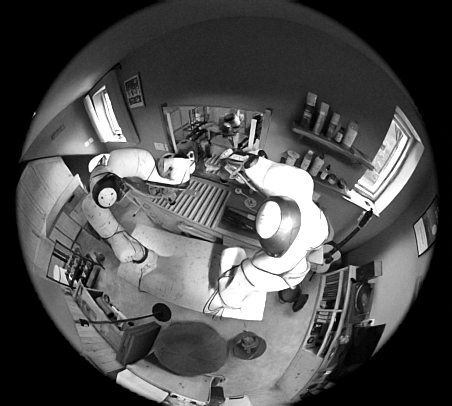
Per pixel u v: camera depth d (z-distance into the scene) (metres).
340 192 0.687
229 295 0.362
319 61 0.272
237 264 0.438
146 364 0.349
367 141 0.444
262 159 0.386
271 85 0.519
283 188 0.287
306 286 1.285
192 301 0.632
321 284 1.214
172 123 0.881
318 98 0.457
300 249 0.228
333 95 0.391
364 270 0.684
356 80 0.221
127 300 1.059
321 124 0.499
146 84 0.668
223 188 1.209
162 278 0.700
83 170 1.661
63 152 0.778
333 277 1.107
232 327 1.028
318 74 0.342
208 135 0.879
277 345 0.825
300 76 0.405
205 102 0.737
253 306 0.623
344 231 1.111
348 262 1.265
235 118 0.713
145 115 0.946
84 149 1.214
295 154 0.731
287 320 1.037
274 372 0.513
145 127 1.071
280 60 0.372
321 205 1.023
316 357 0.384
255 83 0.542
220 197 1.145
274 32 0.221
